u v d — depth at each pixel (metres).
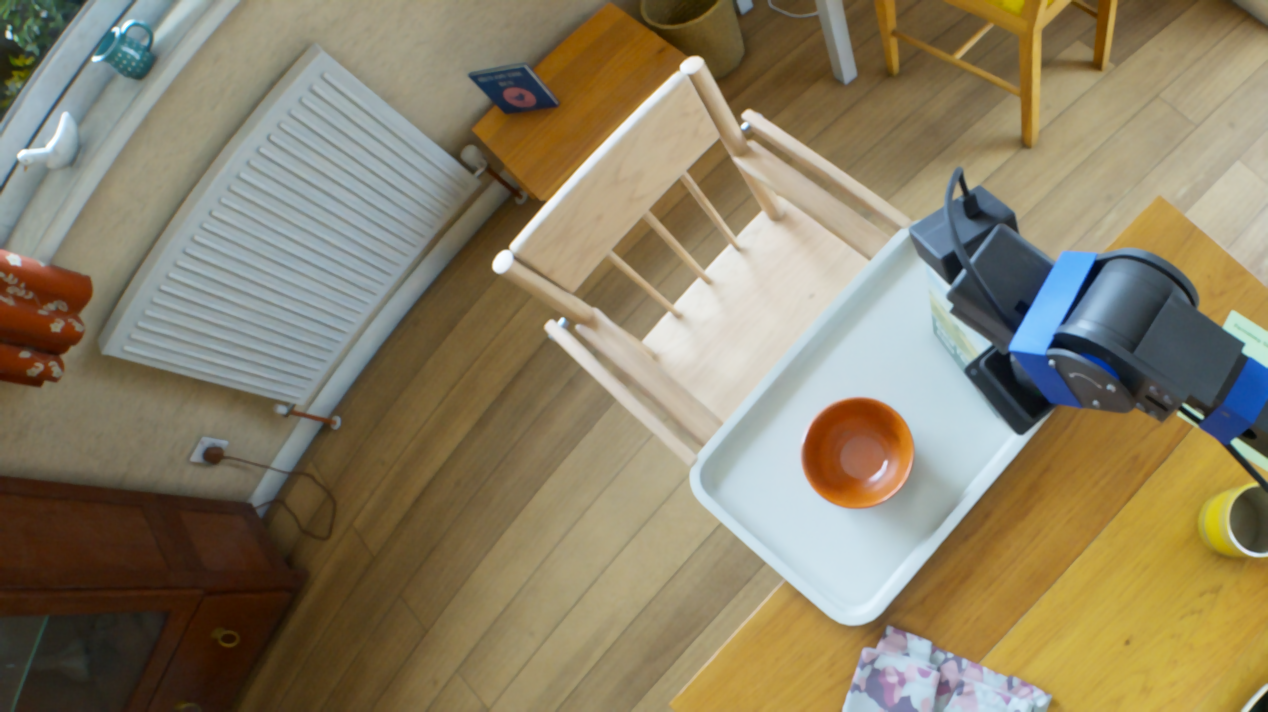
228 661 1.325
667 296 1.601
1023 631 0.777
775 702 0.770
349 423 1.576
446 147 1.369
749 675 0.773
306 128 0.975
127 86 0.678
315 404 1.514
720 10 1.441
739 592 1.526
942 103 1.653
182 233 0.871
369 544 1.540
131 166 0.740
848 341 0.799
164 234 0.857
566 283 0.745
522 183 1.411
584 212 0.689
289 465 1.546
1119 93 1.656
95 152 0.665
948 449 0.785
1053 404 0.521
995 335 0.438
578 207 0.675
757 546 0.757
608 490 1.552
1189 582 0.782
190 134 0.810
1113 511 0.791
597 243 0.744
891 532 0.776
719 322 0.993
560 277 0.729
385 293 1.444
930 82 1.660
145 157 0.755
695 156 0.779
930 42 1.675
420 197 1.343
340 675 1.501
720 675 0.773
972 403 0.791
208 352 1.075
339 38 0.948
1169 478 0.795
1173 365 0.336
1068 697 0.769
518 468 1.559
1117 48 1.673
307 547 1.539
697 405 0.804
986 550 0.787
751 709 0.769
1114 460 0.797
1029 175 1.628
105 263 0.792
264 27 0.804
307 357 1.343
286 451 1.508
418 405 1.579
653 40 1.360
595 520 1.544
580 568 1.532
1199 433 0.800
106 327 0.839
